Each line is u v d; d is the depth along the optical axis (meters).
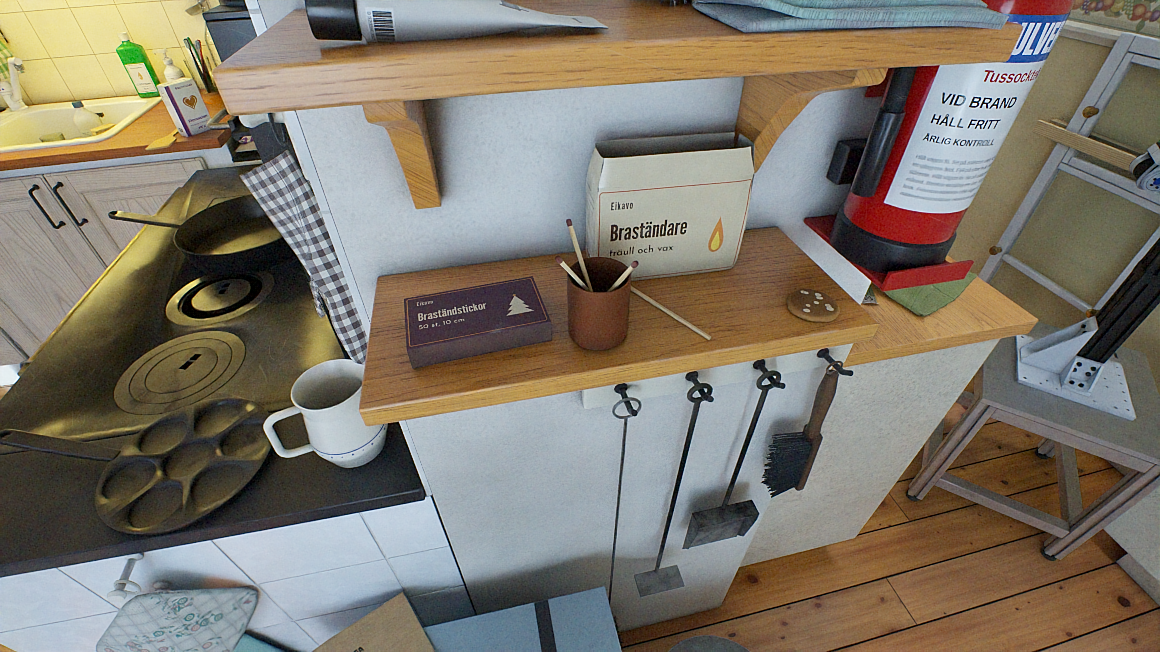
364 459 0.709
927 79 0.370
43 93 1.836
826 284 0.458
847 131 0.485
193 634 0.720
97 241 1.648
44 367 0.884
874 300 0.890
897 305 0.882
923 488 1.498
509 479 0.736
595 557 0.965
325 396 0.724
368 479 0.706
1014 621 1.276
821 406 0.694
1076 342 1.229
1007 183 1.854
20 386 0.848
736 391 0.718
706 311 0.429
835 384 0.664
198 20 1.808
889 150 0.399
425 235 0.460
